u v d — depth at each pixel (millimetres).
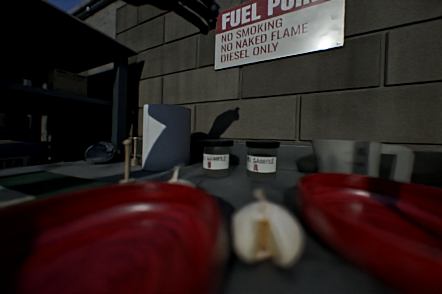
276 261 93
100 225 113
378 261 67
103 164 392
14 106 662
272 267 94
